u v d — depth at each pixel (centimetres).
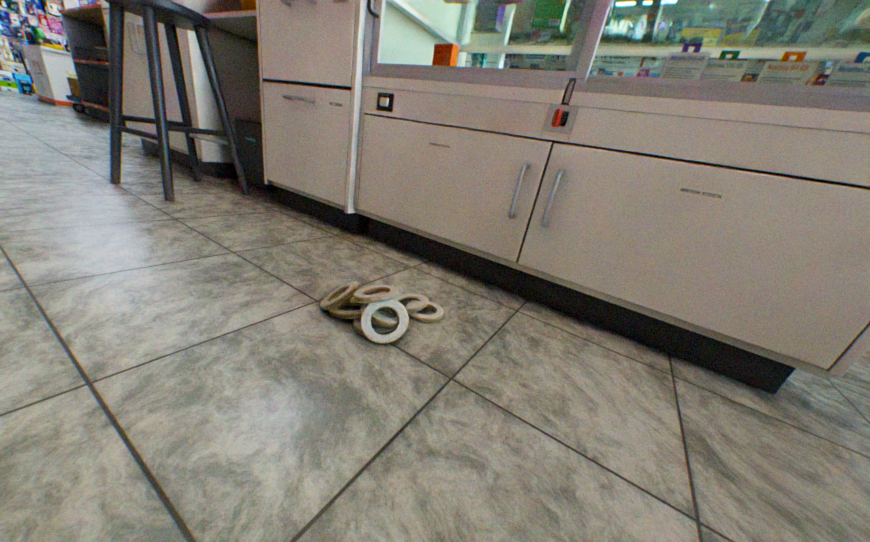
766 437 50.2
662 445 44.8
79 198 96.8
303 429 37.3
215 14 121.4
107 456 30.9
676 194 58.7
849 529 37.6
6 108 271.6
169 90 150.9
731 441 48.0
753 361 62.6
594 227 67.6
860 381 74.0
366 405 42.2
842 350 52.1
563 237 71.6
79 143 180.6
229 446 33.9
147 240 77.6
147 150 196.3
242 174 132.7
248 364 45.4
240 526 27.6
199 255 75.0
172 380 40.5
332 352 51.0
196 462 31.8
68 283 55.8
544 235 73.8
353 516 29.8
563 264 73.1
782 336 55.7
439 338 60.1
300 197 124.9
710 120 53.7
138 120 116.3
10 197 87.9
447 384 48.7
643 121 58.6
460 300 77.0
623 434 45.5
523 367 56.2
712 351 65.9
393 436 38.6
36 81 390.7
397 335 55.5
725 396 58.8
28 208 83.1
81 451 30.9
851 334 51.1
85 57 311.7
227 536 26.8
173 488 29.4
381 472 34.2
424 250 100.4
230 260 75.4
